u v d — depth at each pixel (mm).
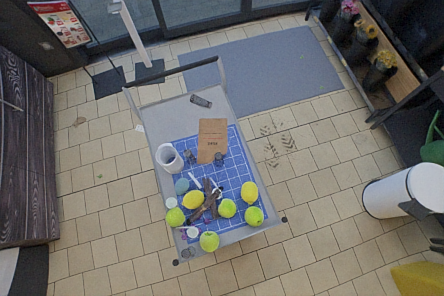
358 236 1789
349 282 1676
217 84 1220
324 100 2206
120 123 2143
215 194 944
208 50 2411
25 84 1824
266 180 1949
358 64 2129
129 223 1842
